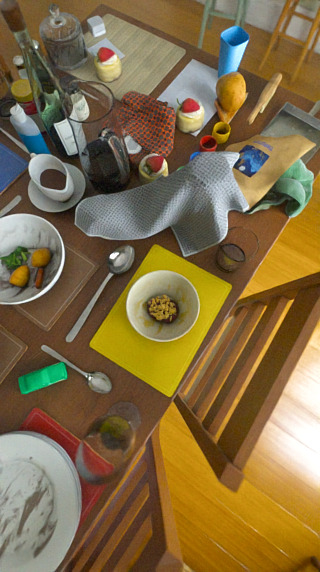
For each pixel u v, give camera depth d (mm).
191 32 1829
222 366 597
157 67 758
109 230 550
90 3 1933
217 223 481
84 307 592
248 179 608
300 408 1210
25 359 567
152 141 688
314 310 401
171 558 325
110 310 588
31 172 605
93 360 562
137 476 628
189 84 744
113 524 548
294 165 589
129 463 511
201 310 576
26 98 620
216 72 752
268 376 401
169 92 739
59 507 456
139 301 558
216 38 1808
